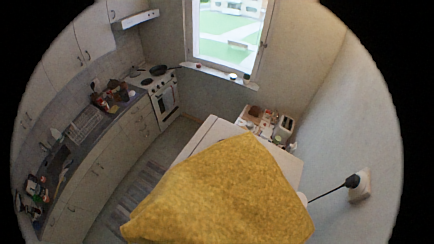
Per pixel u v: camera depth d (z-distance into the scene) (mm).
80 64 814
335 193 395
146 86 1500
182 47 1372
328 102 719
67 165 1222
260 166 398
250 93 1488
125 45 1327
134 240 243
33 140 814
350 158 373
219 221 321
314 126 858
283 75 1115
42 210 829
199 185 369
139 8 876
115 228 1651
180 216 263
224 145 424
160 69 1643
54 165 1118
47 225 837
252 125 1435
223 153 413
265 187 373
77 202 1217
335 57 672
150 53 1625
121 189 1891
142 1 819
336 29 453
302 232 331
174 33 1238
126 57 1464
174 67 1565
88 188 1322
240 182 378
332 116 617
